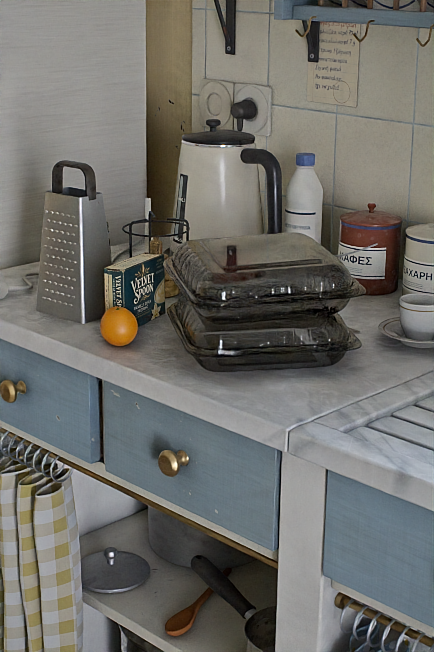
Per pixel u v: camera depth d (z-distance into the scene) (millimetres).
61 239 1614
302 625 1360
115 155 2060
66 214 1600
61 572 1747
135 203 2121
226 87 2029
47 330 1585
